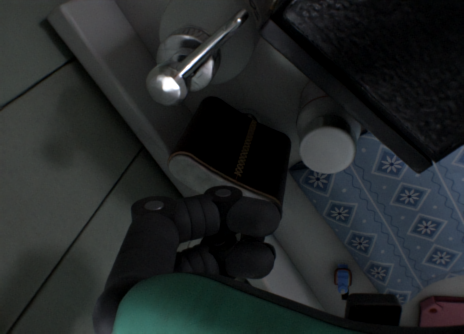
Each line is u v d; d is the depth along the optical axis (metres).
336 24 0.213
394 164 0.408
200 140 0.326
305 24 0.216
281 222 0.490
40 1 0.333
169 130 0.380
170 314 0.117
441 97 0.224
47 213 0.273
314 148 0.312
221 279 0.125
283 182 0.341
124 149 0.361
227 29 0.210
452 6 0.198
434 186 0.414
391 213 0.440
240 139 0.359
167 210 0.192
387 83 0.225
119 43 0.359
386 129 0.242
